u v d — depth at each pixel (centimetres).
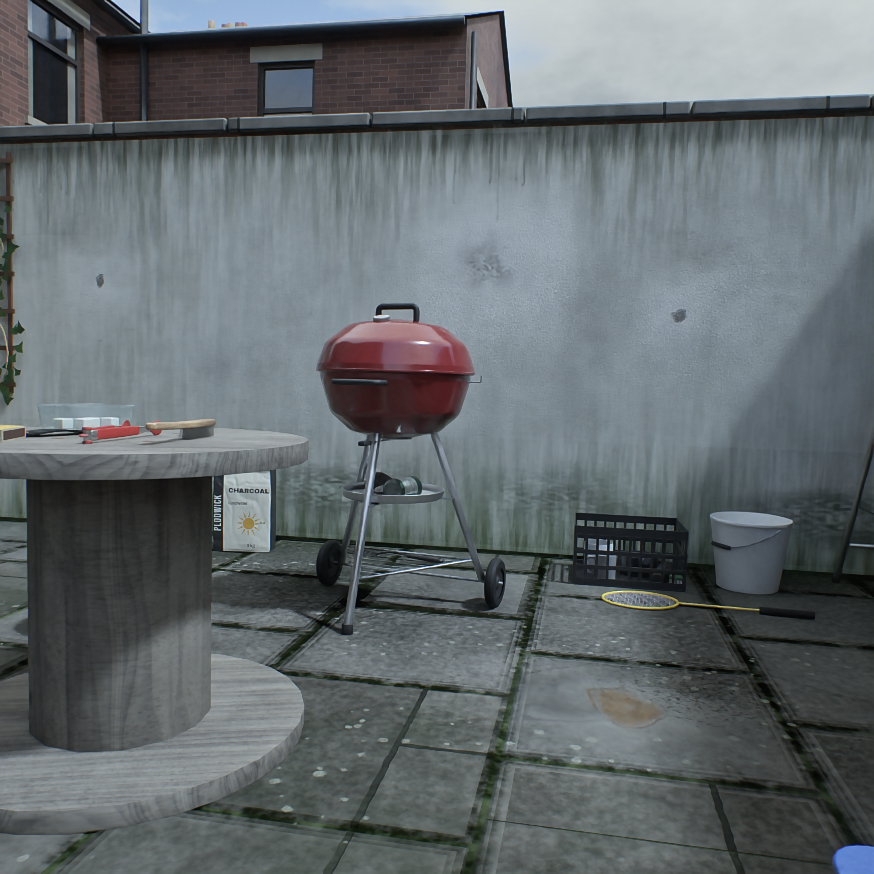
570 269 316.2
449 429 329.9
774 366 304.2
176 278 348.4
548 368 320.5
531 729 162.4
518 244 319.4
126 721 140.1
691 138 304.2
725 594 275.1
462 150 321.0
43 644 139.8
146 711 142.1
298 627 225.1
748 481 308.9
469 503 330.5
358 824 125.8
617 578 280.3
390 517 337.4
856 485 301.5
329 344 231.2
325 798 133.4
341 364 223.3
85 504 135.9
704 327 308.0
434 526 334.0
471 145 320.2
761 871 116.3
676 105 302.9
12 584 261.9
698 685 189.4
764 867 117.3
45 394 364.6
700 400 310.2
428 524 334.4
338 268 334.2
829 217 296.9
